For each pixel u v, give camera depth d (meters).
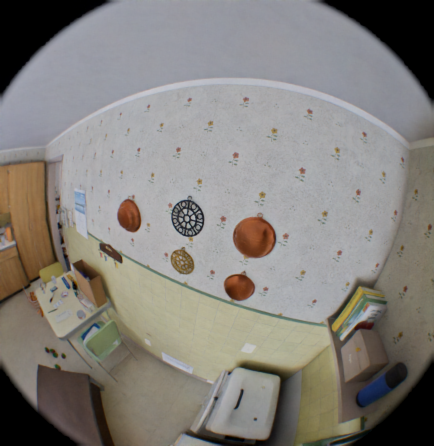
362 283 0.486
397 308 0.250
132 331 1.293
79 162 0.930
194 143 0.596
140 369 1.129
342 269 0.516
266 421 0.359
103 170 0.825
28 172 1.013
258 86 0.436
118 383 0.854
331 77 0.234
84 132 0.837
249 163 0.550
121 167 0.761
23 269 1.107
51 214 1.616
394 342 0.179
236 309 0.742
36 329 0.775
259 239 0.554
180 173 0.652
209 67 0.385
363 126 0.327
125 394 0.764
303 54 0.191
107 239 0.970
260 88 0.437
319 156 0.450
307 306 0.611
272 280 0.640
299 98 0.400
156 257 0.827
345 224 0.475
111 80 0.394
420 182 0.198
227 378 0.804
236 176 0.580
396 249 0.358
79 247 1.240
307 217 0.528
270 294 0.660
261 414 0.413
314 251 0.548
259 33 0.160
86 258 1.222
